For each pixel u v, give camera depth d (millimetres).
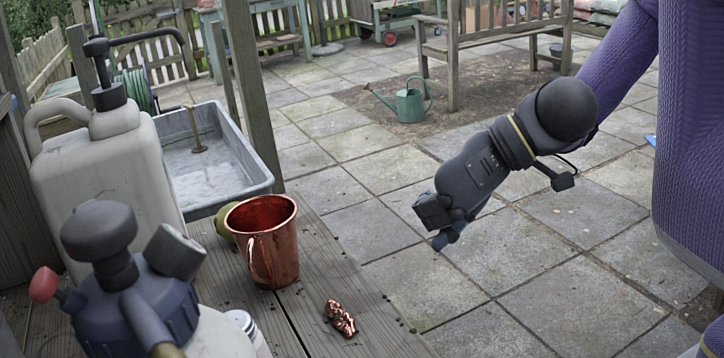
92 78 1719
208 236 796
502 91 3893
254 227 687
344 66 5084
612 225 2123
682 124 543
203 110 1505
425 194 602
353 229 2365
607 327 1592
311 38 6004
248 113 1614
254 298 645
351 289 643
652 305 1641
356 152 3145
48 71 3513
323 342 561
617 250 1959
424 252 2140
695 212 553
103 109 583
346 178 2847
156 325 229
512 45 5183
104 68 579
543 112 522
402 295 1905
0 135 621
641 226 2078
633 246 1964
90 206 272
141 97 1762
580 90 503
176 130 1487
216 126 1541
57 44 4339
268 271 636
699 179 536
